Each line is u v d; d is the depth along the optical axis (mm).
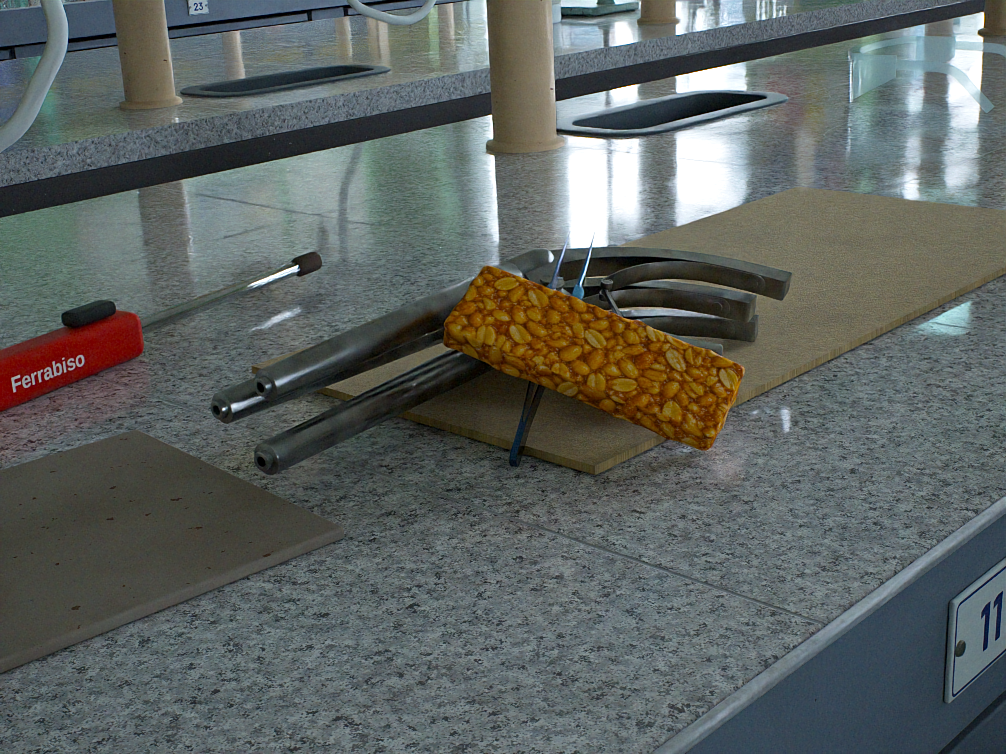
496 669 424
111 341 709
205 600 475
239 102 1620
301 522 518
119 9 1583
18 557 502
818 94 1469
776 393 637
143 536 513
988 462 553
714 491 539
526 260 659
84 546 508
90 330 700
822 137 1234
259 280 810
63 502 546
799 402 625
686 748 385
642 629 443
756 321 690
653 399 575
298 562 499
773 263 829
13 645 442
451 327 589
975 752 607
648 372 583
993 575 514
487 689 414
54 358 680
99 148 1433
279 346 738
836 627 439
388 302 807
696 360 591
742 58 2212
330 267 888
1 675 435
